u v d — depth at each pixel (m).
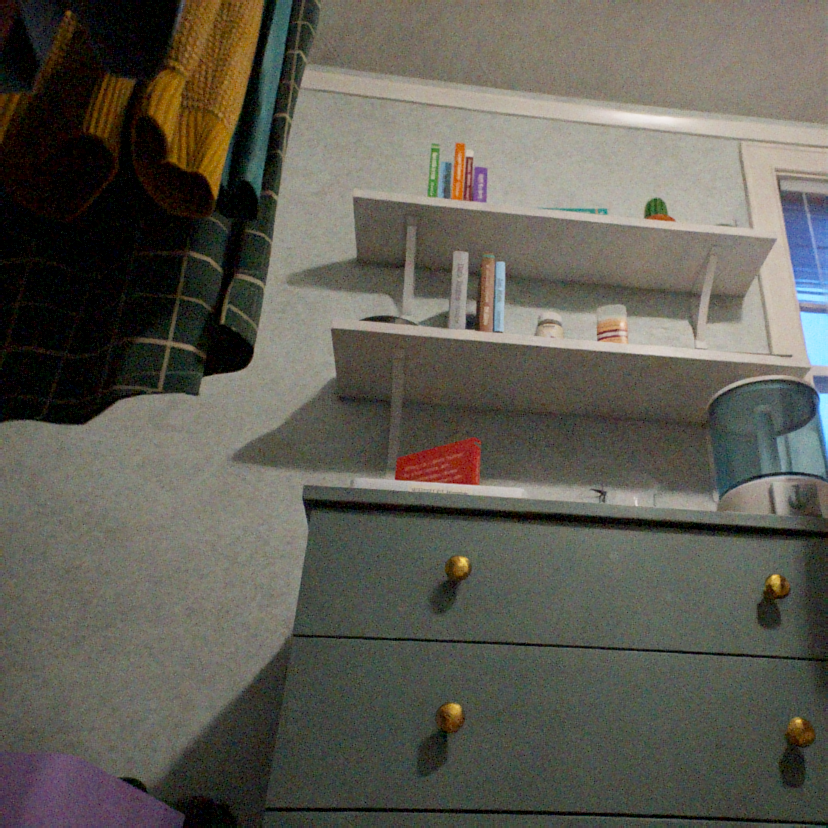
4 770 0.665
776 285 2.020
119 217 0.617
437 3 2.054
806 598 1.151
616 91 2.257
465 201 1.768
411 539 1.118
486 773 0.989
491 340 1.552
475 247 1.858
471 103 2.194
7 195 0.589
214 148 0.565
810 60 2.183
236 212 0.681
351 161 2.055
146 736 1.378
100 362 0.647
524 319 1.890
